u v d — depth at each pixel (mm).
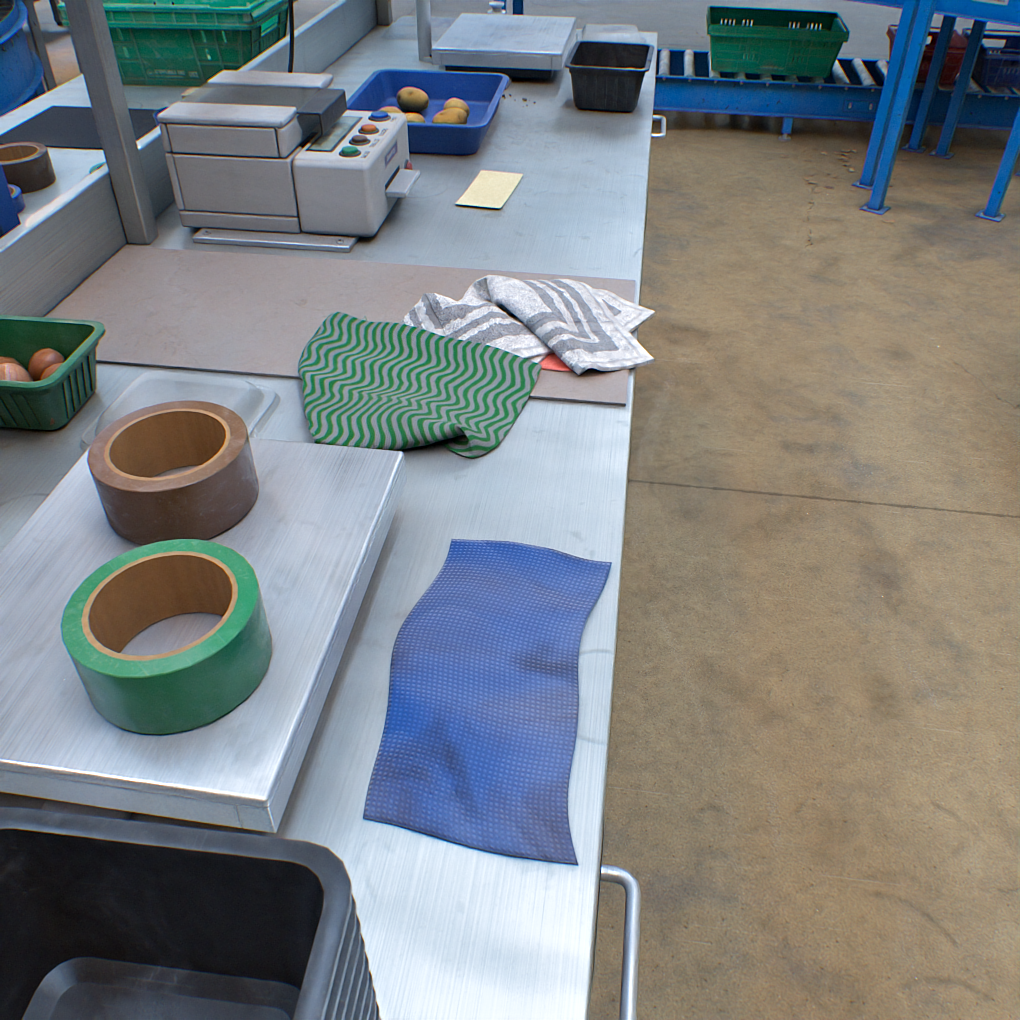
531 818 507
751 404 2385
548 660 596
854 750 1553
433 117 1399
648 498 2081
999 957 1280
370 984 327
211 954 321
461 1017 427
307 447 682
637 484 2120
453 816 507
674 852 1407
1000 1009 1225
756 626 1776
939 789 1494
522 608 632
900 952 1287
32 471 752
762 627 1774
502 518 708
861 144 4018
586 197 1225
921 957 1281
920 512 2047
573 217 1172
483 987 437
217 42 1769
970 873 1379
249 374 871
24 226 923
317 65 1681
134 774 462
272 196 1079
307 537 604
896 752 1550
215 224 1113
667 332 2680
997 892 1355
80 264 1013
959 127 4230
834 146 3996
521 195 1230
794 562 1918
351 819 507
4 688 504
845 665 1700
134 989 327
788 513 2042
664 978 1260
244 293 994
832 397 2414
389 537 691
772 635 1758
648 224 3301
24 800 514
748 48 3925
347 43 1836
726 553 1938
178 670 454
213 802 459
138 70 1835
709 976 1262
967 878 1373
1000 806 1469
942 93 3868
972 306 2826
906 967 1270
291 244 1088
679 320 2738
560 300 915
